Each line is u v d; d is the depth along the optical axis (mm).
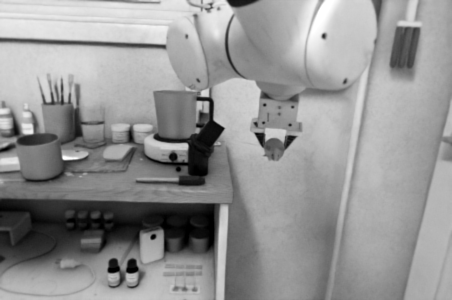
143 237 852
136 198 635
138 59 963
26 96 983
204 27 397
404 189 1111
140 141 948
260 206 1112
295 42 301
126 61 964
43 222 1069
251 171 1075
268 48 321
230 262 1171
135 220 1081
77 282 797
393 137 1057
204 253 937
